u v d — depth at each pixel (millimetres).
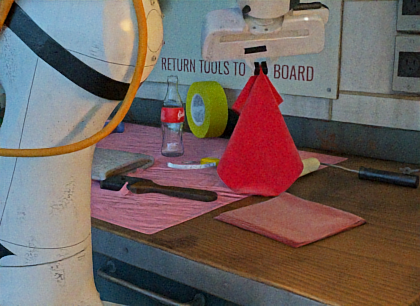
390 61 1282
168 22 1644
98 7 435
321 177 1158
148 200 1002
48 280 509
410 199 1019
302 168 1039
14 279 502
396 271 728
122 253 857
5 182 485
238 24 933
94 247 896
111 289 957
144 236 841
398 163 1273
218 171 1080
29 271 503
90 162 531
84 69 448
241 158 1055
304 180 1136
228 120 1557
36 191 491
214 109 1455
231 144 1059
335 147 1374
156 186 1040
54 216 503
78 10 436
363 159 1307
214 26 933
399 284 692
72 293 527
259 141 1038
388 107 1301
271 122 1025
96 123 498
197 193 1001
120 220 904
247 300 723
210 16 951
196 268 769
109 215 927
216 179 1136
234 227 879
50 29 441
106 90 462
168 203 987
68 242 518
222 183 1107
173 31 1638
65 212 510
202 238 835
